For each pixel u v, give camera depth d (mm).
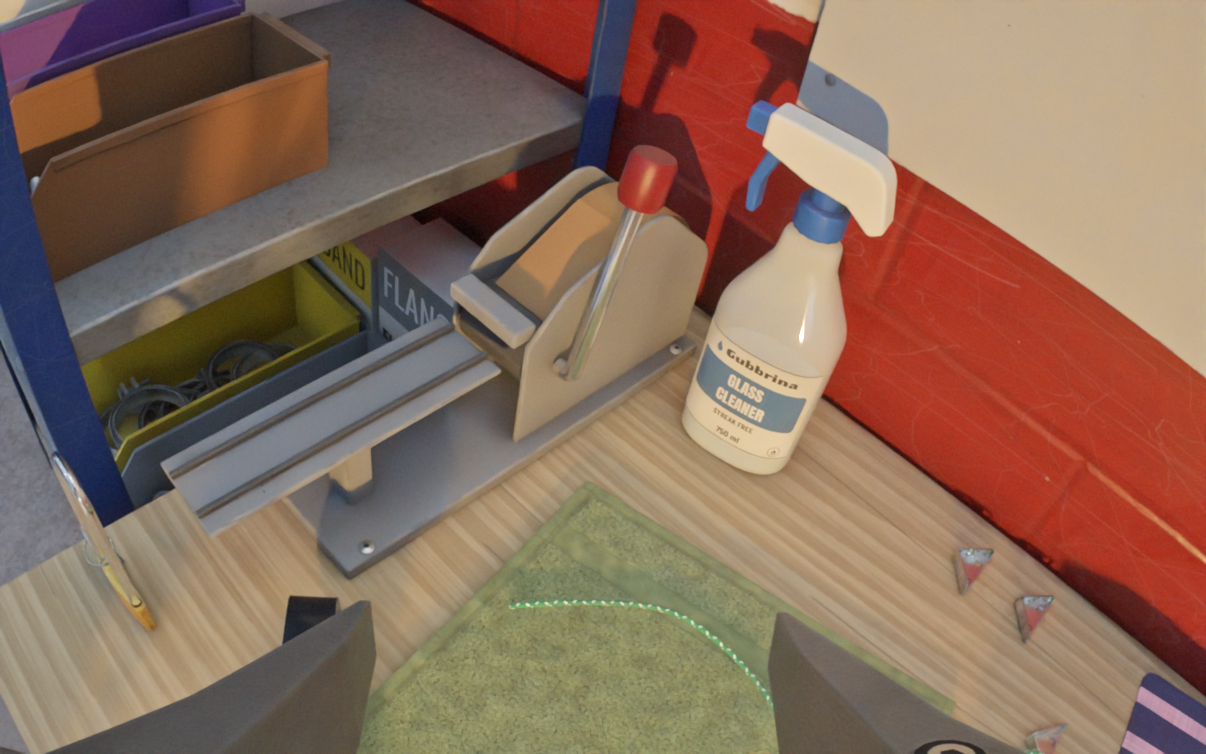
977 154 483
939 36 467
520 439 591
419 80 705
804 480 613
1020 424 557
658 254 580
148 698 416
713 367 579
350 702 105
